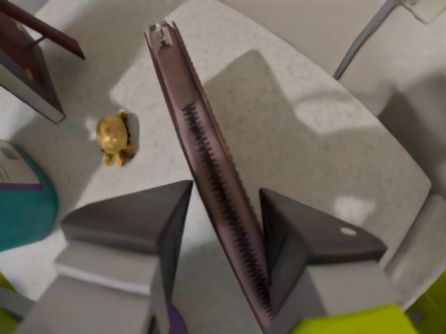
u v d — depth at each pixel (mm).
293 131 182
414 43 143
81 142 181
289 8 227
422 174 177
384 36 164
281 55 194
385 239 168
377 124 184
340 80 276
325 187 176
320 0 185
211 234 170
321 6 192
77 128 183
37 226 141
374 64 205
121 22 202
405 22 134
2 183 110
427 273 161
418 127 216
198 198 174
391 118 249
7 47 106
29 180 142
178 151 180
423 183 176
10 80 103
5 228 105
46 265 162
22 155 162
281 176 177
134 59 193
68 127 183
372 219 171
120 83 189
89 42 198
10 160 137
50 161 178
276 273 59
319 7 195
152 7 204
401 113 226
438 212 171
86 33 201
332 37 221
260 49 194
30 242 138
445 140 189
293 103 186
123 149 169
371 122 185
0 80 96
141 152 179
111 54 195
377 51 187
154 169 177
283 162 179
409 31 138
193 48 194
